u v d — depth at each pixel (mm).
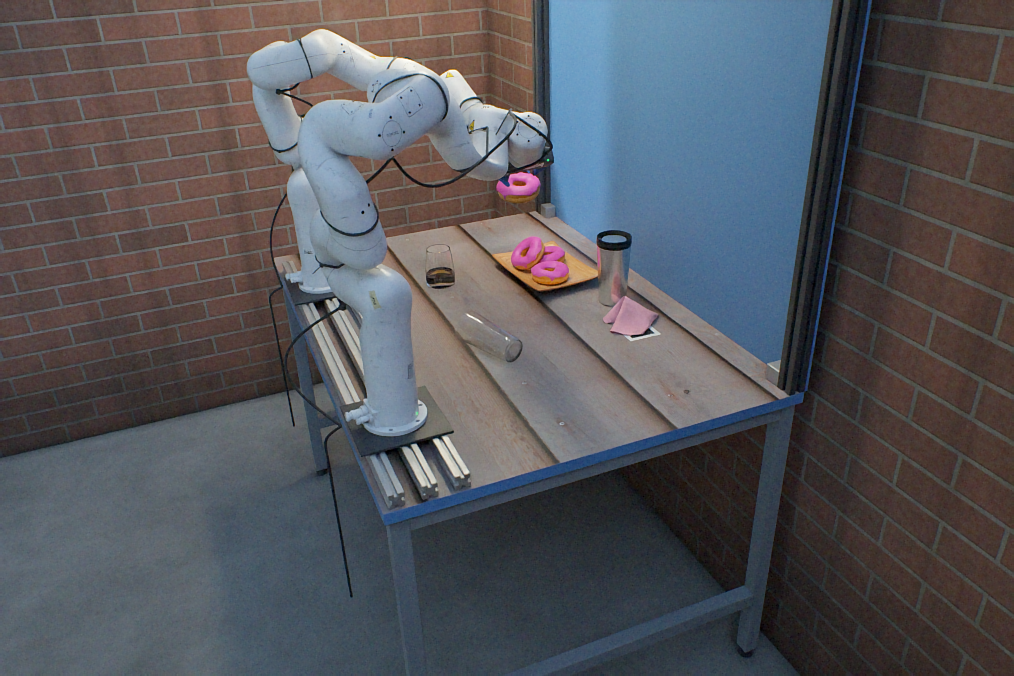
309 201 1984
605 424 1593
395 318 1425
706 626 2132
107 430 3020
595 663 1807
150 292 2865
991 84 1203
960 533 1436
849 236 1528
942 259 1348
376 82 1333
